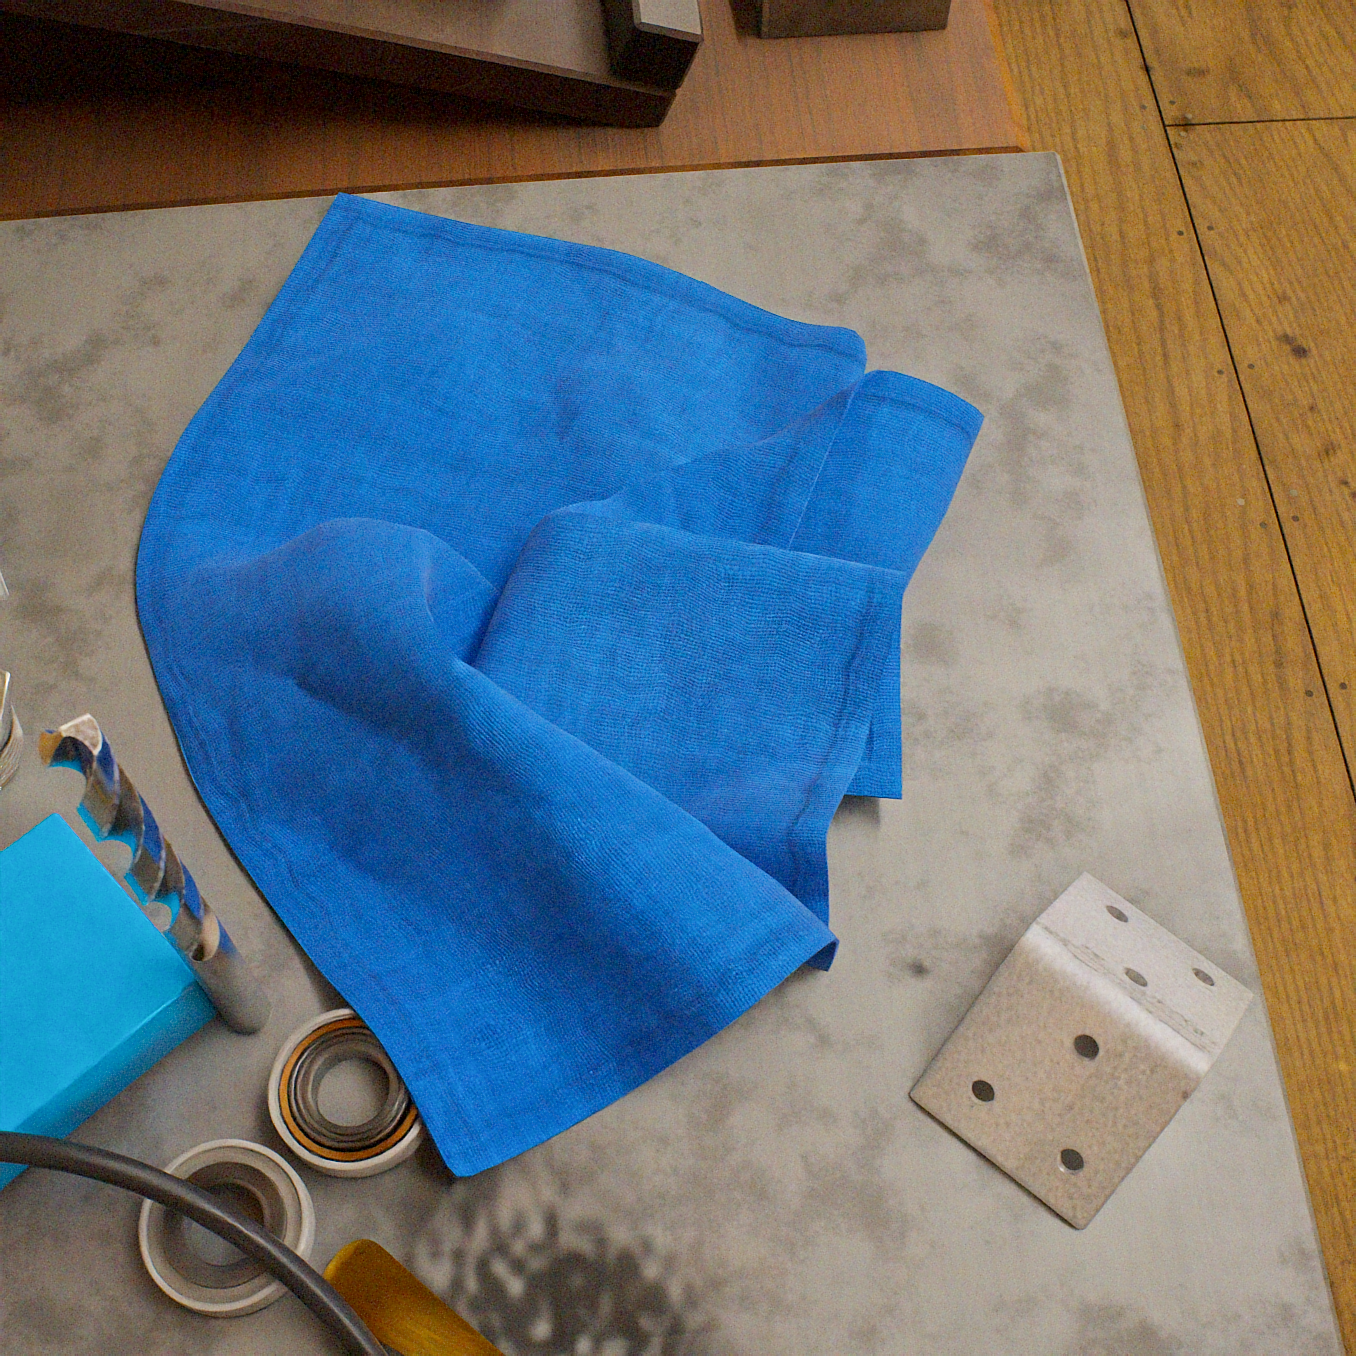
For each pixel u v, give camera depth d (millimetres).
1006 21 1724
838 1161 341
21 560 401
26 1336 326
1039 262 439
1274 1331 326
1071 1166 340
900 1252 333
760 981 334
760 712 369
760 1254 333
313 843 364
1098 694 386
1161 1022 324
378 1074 349
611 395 410
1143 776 377
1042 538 403
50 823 348
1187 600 1432
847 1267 332
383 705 350
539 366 421
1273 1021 1276
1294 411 1516
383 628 348
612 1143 343
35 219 446
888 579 366
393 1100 338
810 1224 336
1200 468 1489
